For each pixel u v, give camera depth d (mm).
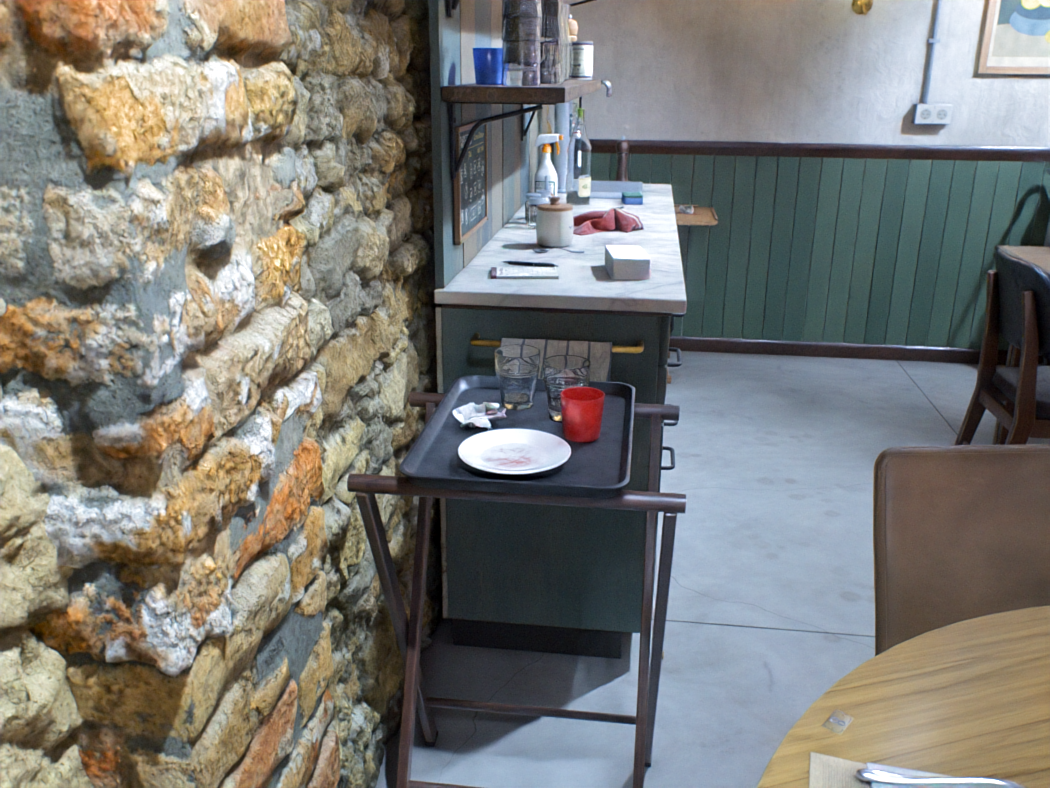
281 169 985
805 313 4584
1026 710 928
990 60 4116
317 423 1412
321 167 1413
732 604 2493
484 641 2290
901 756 865
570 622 2218
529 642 2274
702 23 4227
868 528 2913
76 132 673
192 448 804
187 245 788
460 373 2048
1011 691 956
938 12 4071
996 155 4237
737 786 1862
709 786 1862
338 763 1256
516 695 2125
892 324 4547
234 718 921
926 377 4346
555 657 2263
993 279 2835
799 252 4492
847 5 4129
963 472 1323
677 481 3231
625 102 4380
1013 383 2820
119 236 694
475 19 2181
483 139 2299
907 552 1305
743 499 3101
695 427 3717
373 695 1842
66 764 847
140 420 746
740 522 2944
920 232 4391
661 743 1979
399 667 1969
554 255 2352
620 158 3699
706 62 4278
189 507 804
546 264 2205
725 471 3314
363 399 1677
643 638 1616
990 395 2906
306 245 1330
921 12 4100
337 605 1645
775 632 2371
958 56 4138
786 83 4264
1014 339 2738
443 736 1993
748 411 3895
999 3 4040
